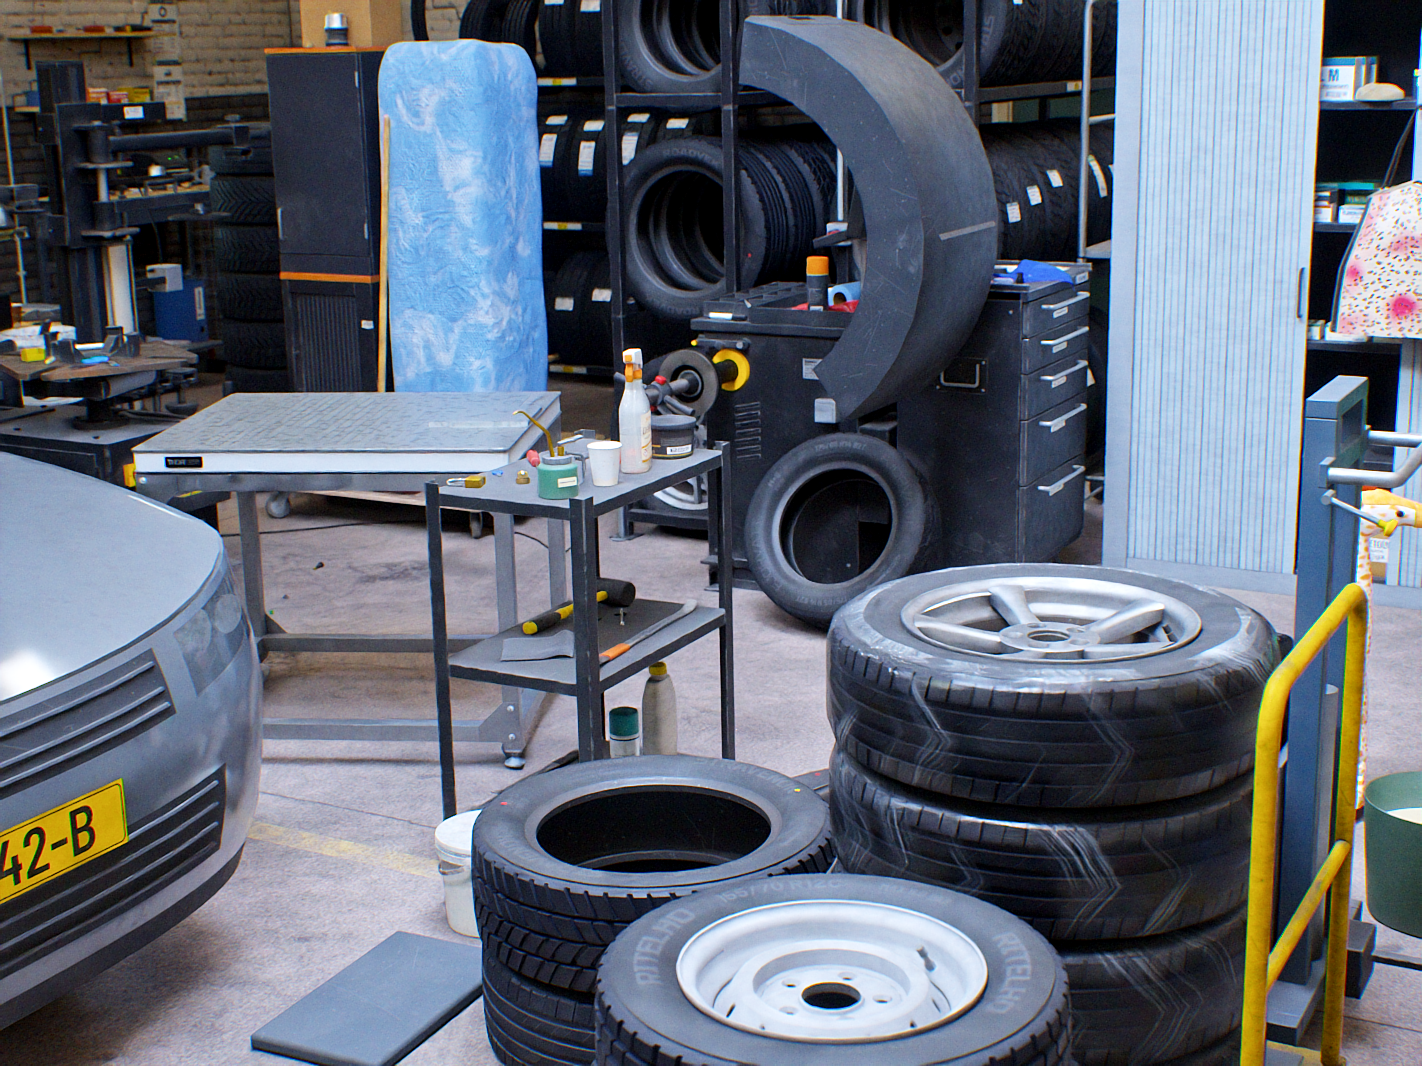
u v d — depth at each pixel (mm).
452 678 5452
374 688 5382
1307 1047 3388
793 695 5251
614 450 3990
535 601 6183
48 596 3386
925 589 2930
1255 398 5997
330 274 7289
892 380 5230
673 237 7133
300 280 7363
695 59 6928
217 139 6989
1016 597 2922
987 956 2191
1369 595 4264
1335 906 2946
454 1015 3564
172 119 10401
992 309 5652
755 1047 1976
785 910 2325
